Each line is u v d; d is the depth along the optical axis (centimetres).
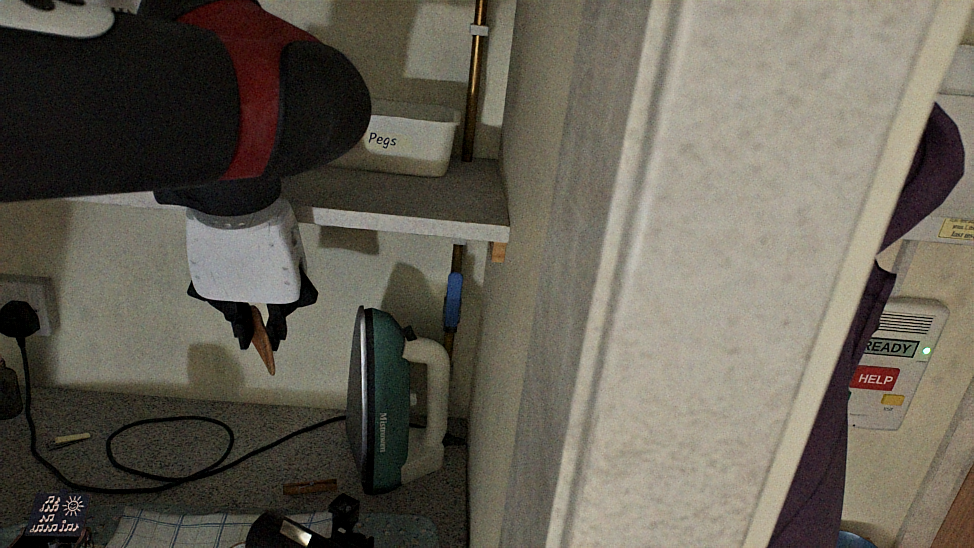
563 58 41.3
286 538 53.7
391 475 91.2
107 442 94.6
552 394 28.1
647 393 21.9
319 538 54.1
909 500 119.9
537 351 33.2
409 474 93.6
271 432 101.6
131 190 33.1
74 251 96.9
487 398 74.1
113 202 63.4
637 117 19.8
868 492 118.9
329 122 40.3
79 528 68.8
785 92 18.0
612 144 21.5
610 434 22.6
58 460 91.0
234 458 95.3
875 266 46.8
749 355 21.4
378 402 86.8
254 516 78.6
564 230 28.7
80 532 68.7
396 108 85.5
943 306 100.3
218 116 33.3
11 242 96.1
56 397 103.7
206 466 93.2
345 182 73.2
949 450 113.4
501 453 55.6
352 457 98.2
